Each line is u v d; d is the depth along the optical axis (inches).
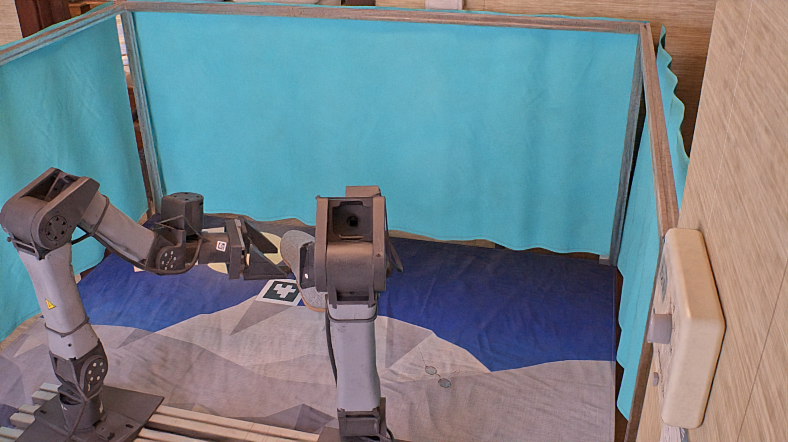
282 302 64.43
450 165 69.62
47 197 43.79
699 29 61.56
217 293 65.79
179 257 51.46
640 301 49.14
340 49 66.86
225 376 56.05
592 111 64.27
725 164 19.00
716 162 20.06
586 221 69.36
